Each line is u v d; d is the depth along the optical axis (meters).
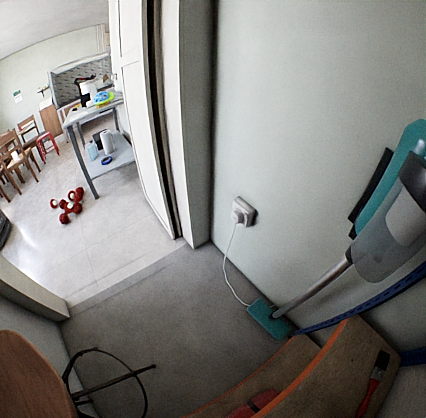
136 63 0.481
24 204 1.308
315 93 0.285
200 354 0.657
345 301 0.427
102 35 2.211
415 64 0.079
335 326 0.495
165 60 0.434
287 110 0.367
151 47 0.412
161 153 0.744
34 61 1.490
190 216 0.876
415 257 0.198
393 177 0.154
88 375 0.455
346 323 0.332
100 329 0.676
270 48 0.292
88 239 1.087
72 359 0.348
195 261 1.034
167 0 0.255
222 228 0.937
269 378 0.488
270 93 0.376
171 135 0.643
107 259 0.997
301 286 0.603
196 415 0.359
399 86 0.128
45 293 0.567
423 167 0.071
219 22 0.328
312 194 0.423
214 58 0.438
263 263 0.763
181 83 0.449
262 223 0.653
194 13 0.292
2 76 1.072
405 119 0.149
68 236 1.084
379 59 0.129
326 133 0.316
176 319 0.786
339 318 0.393
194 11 0.286
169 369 0.584
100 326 0.688
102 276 0.910
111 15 0.852
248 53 0.345
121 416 0.330
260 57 0.329
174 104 0.523
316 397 0.196
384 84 0.151
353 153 0.282
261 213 0.633
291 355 0.558
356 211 0.316
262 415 0.189
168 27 0.330
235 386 0.490
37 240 1.009
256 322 0.779
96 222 1.201
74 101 2.077
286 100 0.353
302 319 0.676
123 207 1.318
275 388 0.446
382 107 0.179
